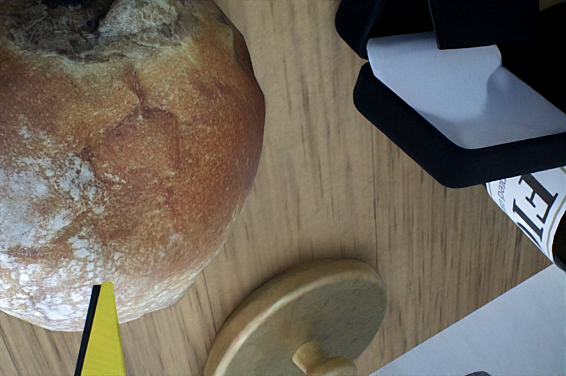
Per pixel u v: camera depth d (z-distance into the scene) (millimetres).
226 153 345
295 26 415
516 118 425
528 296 837
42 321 364
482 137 408
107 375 267
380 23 416
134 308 360
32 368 460
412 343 605
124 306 355
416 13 423
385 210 516
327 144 466
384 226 524
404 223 531
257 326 494
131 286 344
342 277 504
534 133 415
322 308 509
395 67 416
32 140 321
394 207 518
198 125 337
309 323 511
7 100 322
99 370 268
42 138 322
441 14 396
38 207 324
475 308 616
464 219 555
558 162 413
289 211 481
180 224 342
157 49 331
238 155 350
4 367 451
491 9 408
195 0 348
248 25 403
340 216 502
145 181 334
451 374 1029
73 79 324
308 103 445
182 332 496
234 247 477
